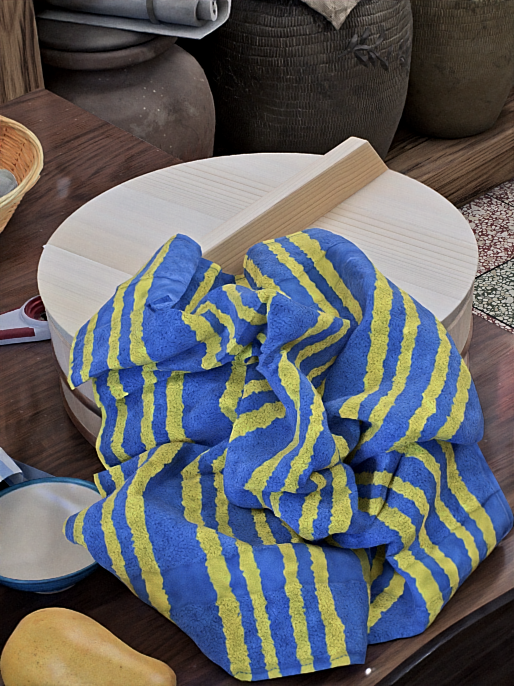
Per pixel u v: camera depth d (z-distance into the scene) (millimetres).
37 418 1289
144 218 1318
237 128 2737
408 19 2687
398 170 2975
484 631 1085
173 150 2418
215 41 2670
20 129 1559
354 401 1084
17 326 1378
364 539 1069
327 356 1112
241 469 1057
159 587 1061
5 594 1122
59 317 1203
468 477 1111
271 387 1072
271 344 1065
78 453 1249
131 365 1109
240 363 1130
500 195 3104
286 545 1048
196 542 1050
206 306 1110
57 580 1072
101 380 1138
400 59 2687
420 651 1057
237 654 1045
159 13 2338
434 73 2929
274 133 2695
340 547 1090
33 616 1017
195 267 1160
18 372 1343
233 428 1076
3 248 1512
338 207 1316
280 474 1042
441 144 3050
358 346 1109
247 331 1084
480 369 1312
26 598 1117
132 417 1139
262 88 2649
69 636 995
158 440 1124
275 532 1072
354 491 1065
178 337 1097
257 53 2615
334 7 2547
